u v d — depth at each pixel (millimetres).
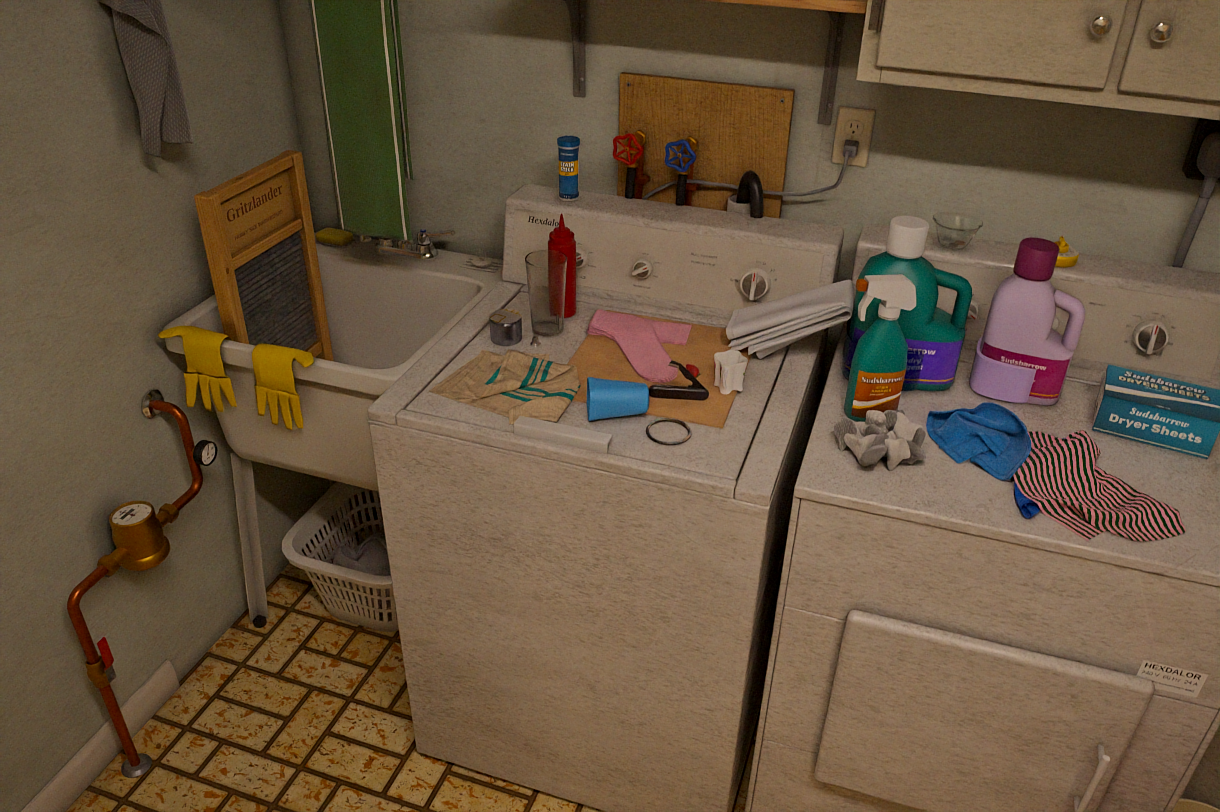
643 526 1546
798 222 1905
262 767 2080
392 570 1808
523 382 1669
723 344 1820
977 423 1579
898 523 1432
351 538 2594
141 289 1928
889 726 1608
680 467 1495
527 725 1918
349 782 2054
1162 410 1529
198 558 2260
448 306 2245
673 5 1879
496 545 1681
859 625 1517
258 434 2066
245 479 2227
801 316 1722
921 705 1561
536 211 1973
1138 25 1367
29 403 1720
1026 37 1422
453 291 2221
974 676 1494
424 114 2180
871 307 1633
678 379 1708
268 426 2039
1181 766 1490
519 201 1982
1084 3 1375
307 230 2165
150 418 2016
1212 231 1766
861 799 1769
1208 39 1346
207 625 2340
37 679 1855
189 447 2040
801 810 1840
